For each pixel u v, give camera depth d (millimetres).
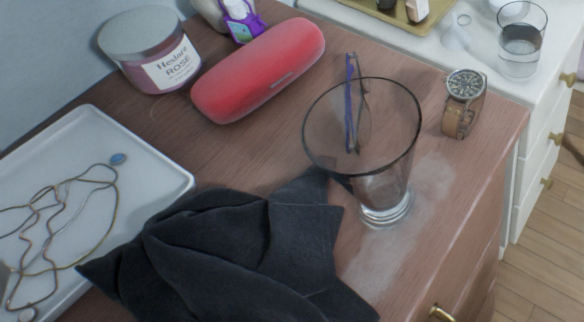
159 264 418
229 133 558
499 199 690
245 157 537
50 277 449
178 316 401
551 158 1224
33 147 532
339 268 460
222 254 445
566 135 1576
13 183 510
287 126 565
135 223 483
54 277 447
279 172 526
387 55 641
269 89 575
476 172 528
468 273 679
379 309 437
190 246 443
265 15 688
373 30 812
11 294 437
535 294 1255
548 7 857
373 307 438
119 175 517
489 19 834
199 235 448
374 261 465
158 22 564
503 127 568
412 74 619
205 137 554
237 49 644
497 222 741
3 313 428
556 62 770
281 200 471
